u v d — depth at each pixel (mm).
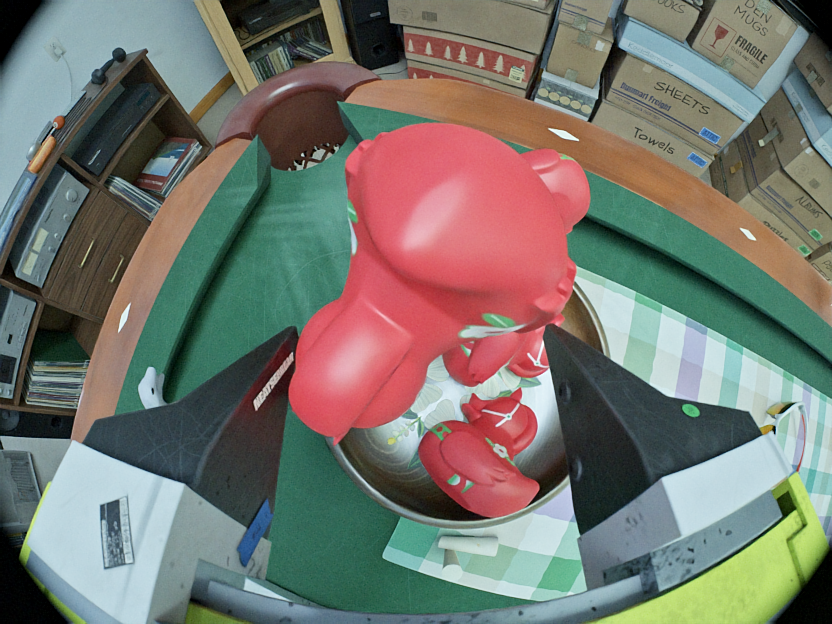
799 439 211
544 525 228
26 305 584
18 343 556
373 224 52
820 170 538
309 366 72
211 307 301
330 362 71
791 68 521
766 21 350
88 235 806
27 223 593
